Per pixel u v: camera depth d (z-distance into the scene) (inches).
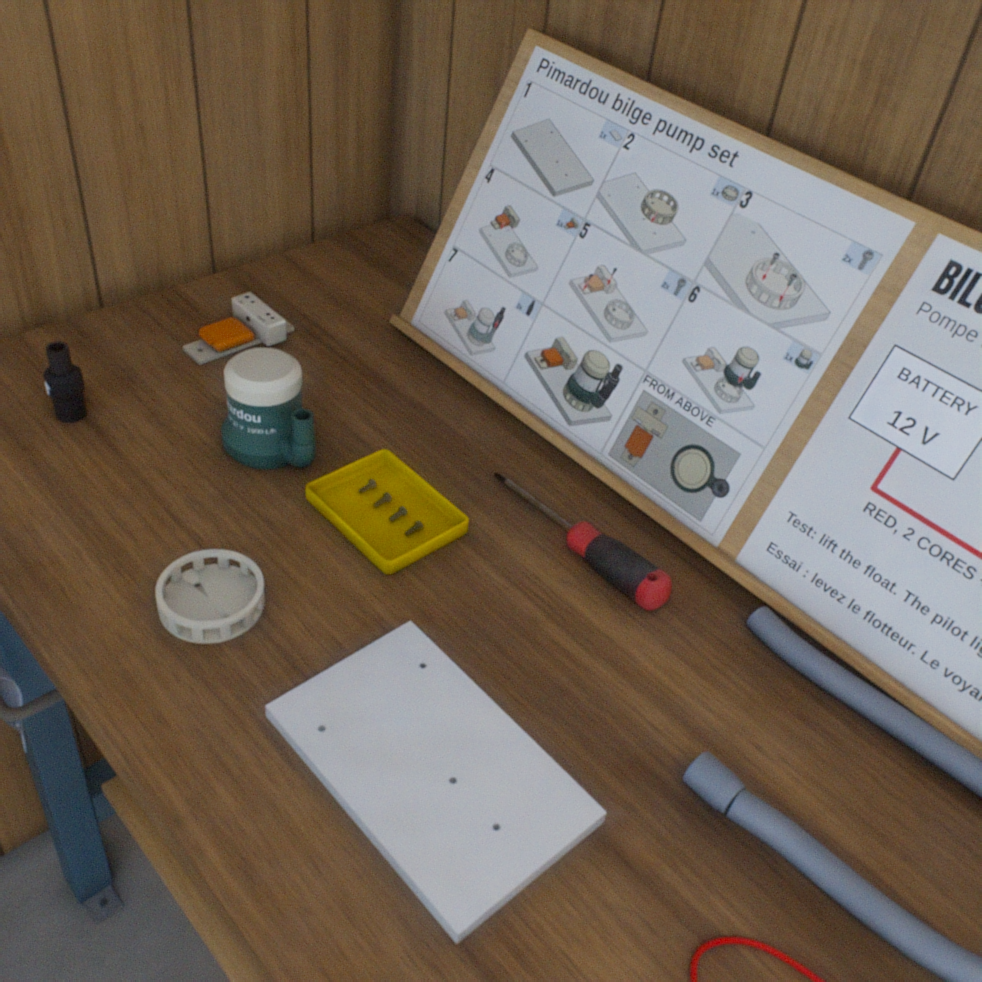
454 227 42.98
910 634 31.83
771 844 27.67
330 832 27.23
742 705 31.52
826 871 26.85
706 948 25.74
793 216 34.23
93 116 41.64
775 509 34.44
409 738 29.01
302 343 43.56
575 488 38.25
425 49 47.88
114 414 39.03
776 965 25.73
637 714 30.91
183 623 30.97
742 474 35.18
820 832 28.56
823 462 33.50
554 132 40.01
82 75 40.51
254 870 26.30
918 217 31.90
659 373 37.13
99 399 39.60
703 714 31.13
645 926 26.13
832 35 33.33
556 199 39.92
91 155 42.44
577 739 30.06
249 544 34.66
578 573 35.02
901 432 32.06
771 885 27.27
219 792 27.81
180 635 31.44
